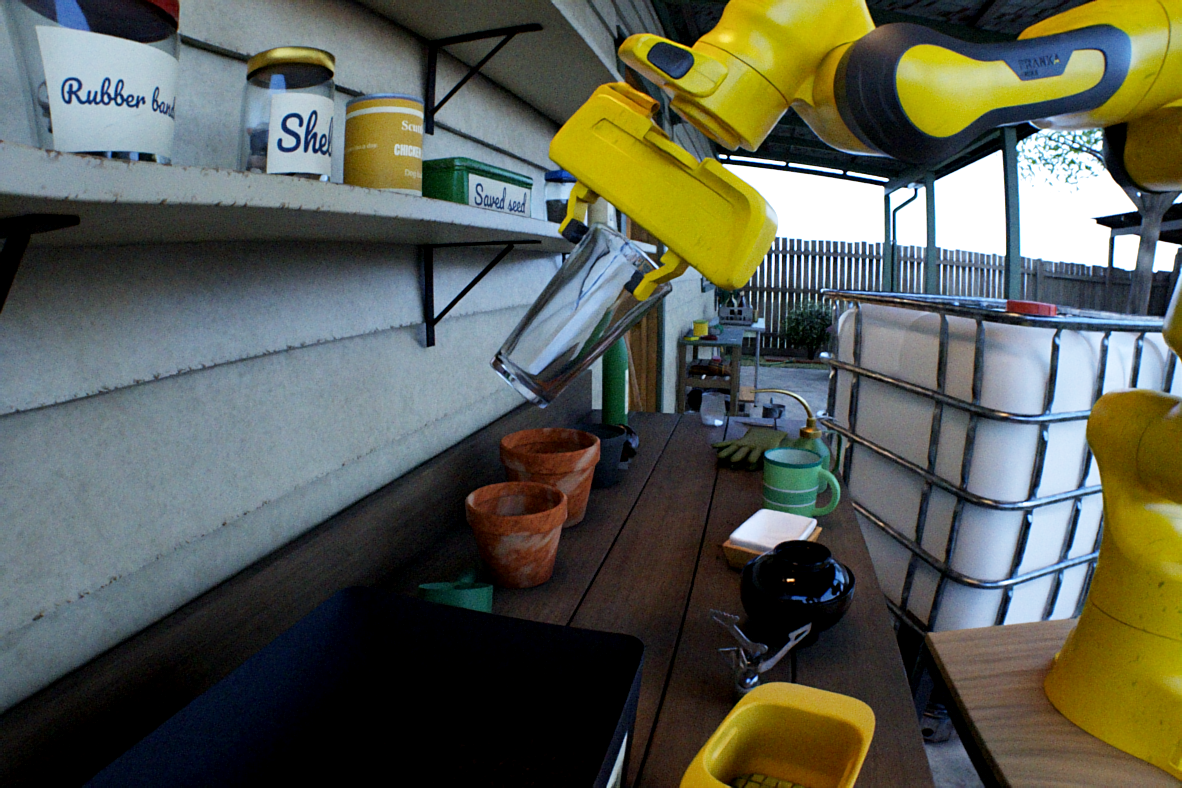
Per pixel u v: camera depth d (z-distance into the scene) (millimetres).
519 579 715
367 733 412
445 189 594
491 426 1069
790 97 412
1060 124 379
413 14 668
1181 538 450
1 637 295
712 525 910
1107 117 379
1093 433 547
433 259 884
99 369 358
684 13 2906
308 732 365
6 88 281
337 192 335
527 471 861
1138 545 463
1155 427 448
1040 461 1141
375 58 673
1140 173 448
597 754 400
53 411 328
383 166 502
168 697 376
